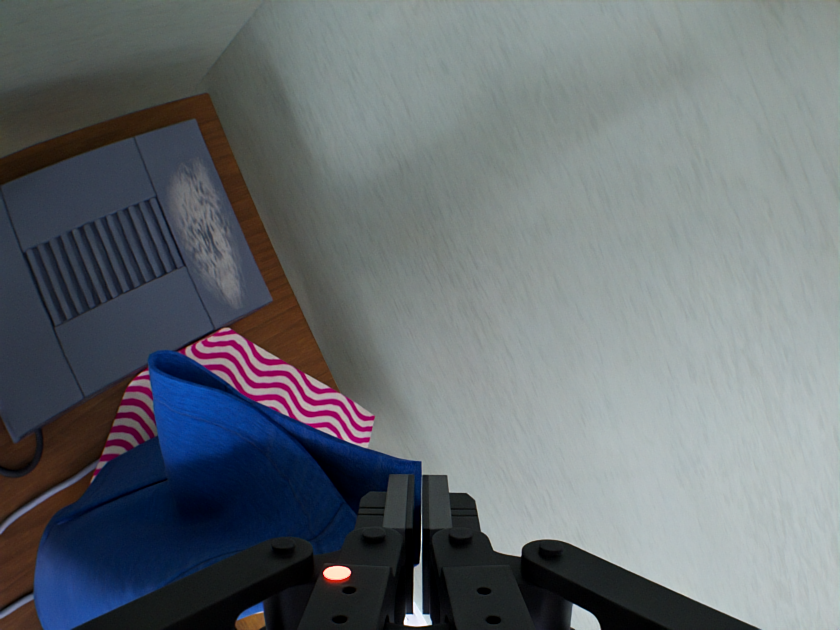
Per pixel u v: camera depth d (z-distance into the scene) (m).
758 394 0.517
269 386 0.653
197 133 0.543
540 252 0.574
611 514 0.682
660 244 0.504
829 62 0.359
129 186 0.497
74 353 0.463
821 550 0.550
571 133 0.497
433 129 0.571
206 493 0.294
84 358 0.469
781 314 0.472
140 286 0.507
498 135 0.536
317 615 0.100
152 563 0.233
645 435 0.607
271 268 0.661
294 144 0.689
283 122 0.681
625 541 0.690
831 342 0.459
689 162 0.455
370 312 0.752
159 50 0.586
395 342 0.751
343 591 0.109
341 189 0.680
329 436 0.227
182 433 0.270
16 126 0.539
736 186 0.443
